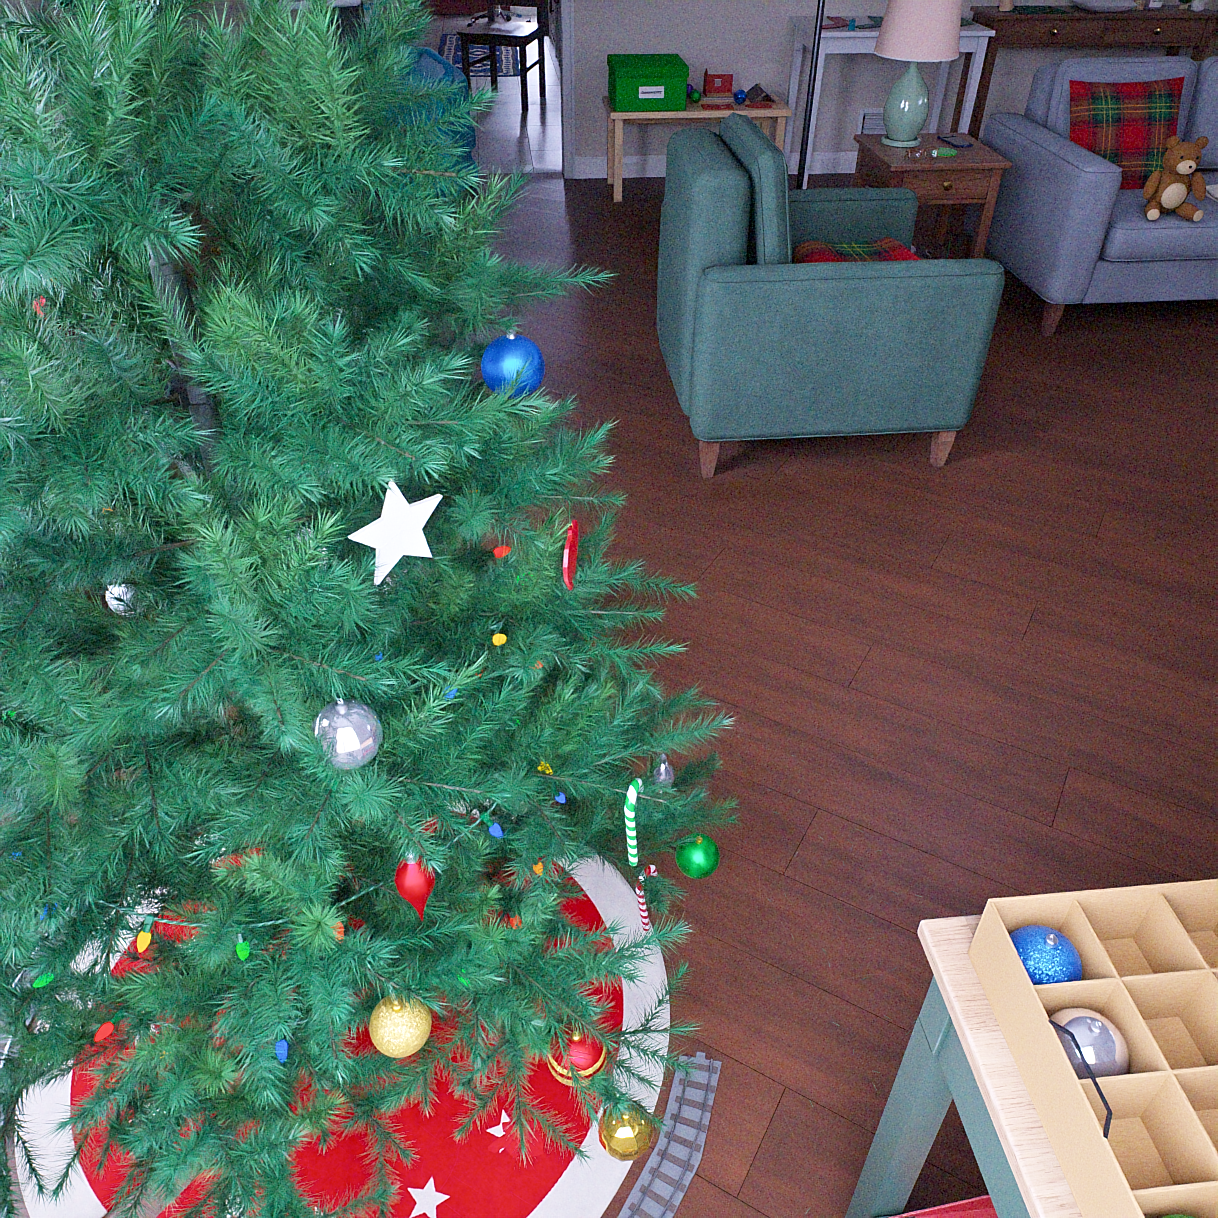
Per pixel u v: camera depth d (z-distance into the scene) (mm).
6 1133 1118
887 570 2645
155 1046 956
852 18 5084
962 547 2732
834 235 3237
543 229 4808
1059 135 3857
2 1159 1072
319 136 754
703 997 1683
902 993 1691
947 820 1985
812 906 1825
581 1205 1423
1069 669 2342
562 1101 1539
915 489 2967
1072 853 1924
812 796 2031
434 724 881
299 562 792
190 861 1161
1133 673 2333
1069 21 5026
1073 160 3559
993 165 3632
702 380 2779
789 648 2393
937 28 3500
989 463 3091
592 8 5018
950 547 2732
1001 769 2093
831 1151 1490
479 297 914
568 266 4415
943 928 956
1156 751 2138
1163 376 3588
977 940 912
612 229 4817
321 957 949
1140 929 932
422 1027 976
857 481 3000
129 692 931
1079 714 2224
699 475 3020
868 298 2670
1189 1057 854
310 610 819
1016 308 4078
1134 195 3815
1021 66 5393
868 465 3075
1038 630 2454
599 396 3426
